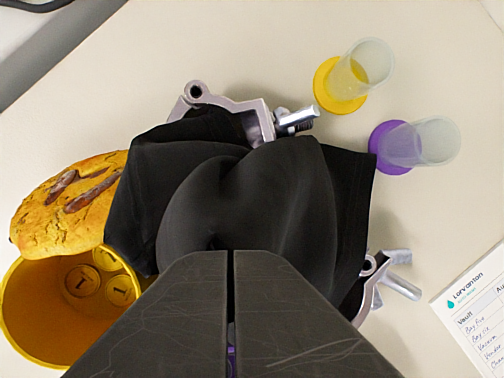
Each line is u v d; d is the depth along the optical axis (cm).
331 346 6.1
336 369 5.6
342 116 26.0
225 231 10.5
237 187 14.4
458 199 27.4
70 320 22.5
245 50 24.9
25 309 19.7
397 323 27.2
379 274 21.7
